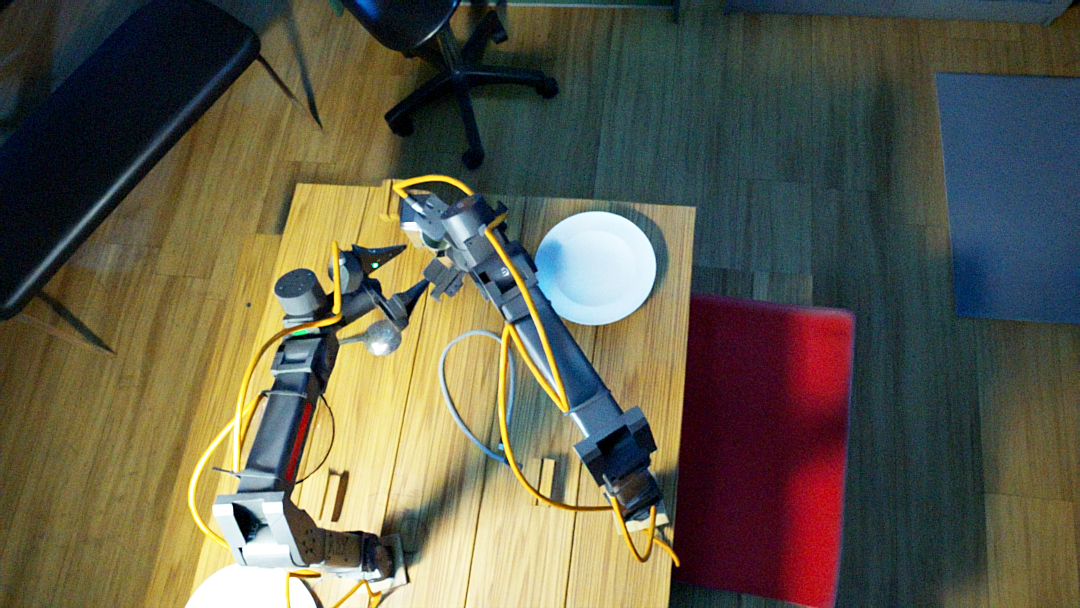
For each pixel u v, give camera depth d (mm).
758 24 2332
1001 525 1744
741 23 2342
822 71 2242
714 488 1399
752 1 2259
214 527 1230
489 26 2319
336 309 908
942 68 2192
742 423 1435
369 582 1098
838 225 2063
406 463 1225
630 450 789
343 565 966
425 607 1142
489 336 1283
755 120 2213
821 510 1348
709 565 1351
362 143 2374
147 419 2140
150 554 1999
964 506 1770
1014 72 2156
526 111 2332
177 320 2241
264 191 2361
